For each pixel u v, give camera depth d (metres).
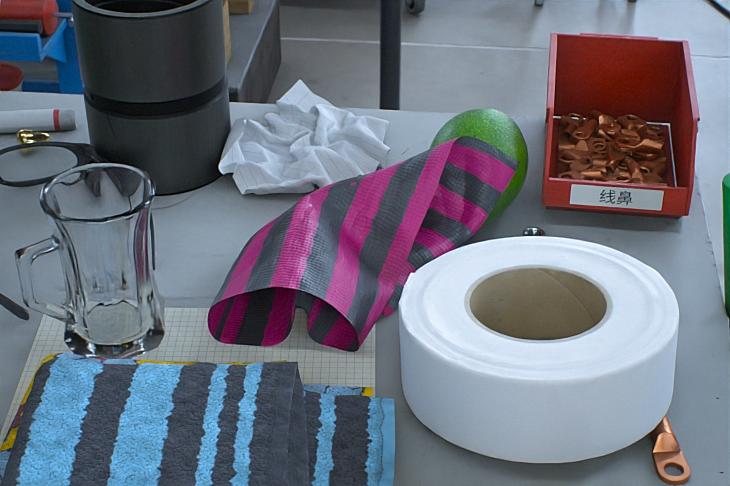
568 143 0.985
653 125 1.003
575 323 0.765
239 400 0.703
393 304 0.812
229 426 0.685
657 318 0.704
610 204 0.884
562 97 1.018
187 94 0.899
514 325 0.777
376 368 0.771
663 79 0.997
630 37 0.984
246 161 0.937
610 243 0.883
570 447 0.677
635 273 0.746
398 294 0.816
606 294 0.729
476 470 0.698
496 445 0.684
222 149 0.949
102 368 0.724
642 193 0.876
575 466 0.701
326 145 0.978
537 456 0.680
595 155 0.959
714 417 0.734
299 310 0.818
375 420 0.710
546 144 0.893
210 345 0.788
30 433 0.672
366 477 0.673
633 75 0.999
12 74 2.232
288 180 0.945
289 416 0.693
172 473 0.656
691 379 0.762
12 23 1.692
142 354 0.781
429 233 0.844
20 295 0.833
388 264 0.815
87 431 0.682
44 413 0.686
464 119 0.888
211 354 0.781
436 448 0.713
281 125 1.001
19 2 1.711
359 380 0.760
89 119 0.930
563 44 0.993
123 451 0.669
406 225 0.812
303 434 0.689
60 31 1.767
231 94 2.475
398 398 0.748
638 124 0.995
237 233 0.894
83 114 1.041
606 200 0.883
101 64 0.885
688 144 0.889
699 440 0.718
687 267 0.859
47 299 0.830
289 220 0.801
